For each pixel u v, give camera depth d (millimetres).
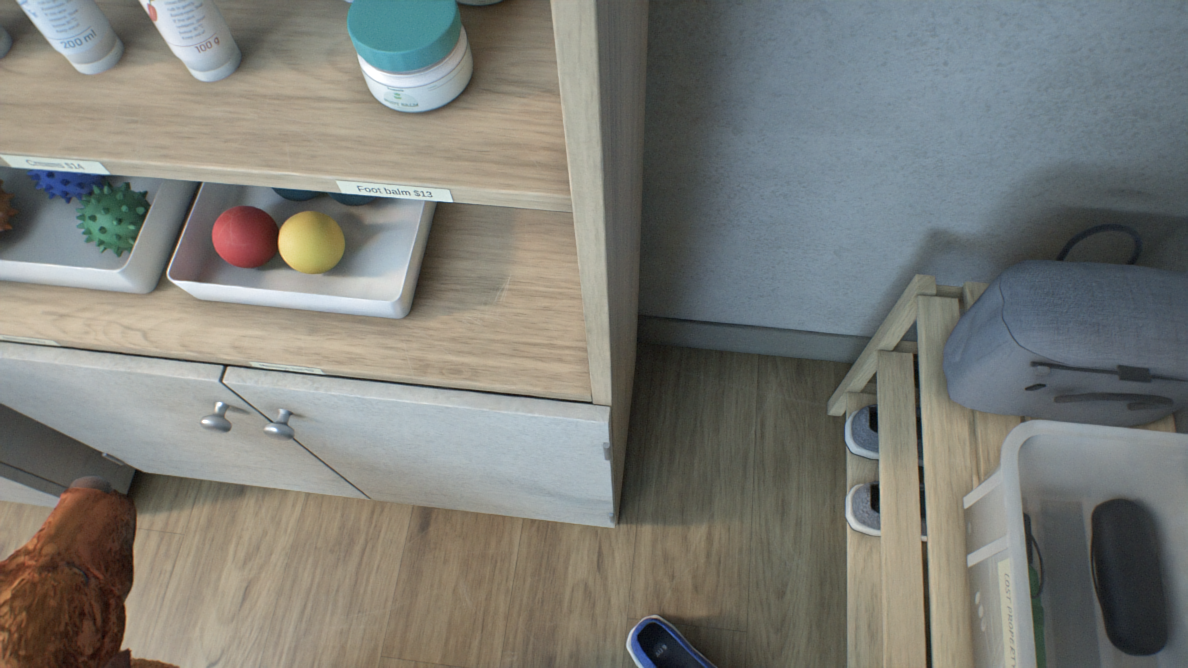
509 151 502
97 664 668
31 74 541
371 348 776
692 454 1361
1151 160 861
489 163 499
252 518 1329
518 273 809
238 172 503
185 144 511
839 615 1245
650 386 1416
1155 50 725
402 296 751
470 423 814
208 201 814
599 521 1202
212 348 780
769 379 1417
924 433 894
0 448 1052
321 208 844
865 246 1090
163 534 1320
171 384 815
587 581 1275
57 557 688
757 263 1166
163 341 784
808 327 1337
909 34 746
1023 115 824
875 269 1142
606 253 506
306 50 543
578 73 359
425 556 1297
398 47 469
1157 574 780
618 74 460
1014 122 836
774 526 1306
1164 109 790
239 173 504
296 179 503
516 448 880
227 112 522
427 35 472
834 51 778
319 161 502
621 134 531
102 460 1261
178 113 522
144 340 785
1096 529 812
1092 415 852
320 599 1271
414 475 1065
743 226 1081
